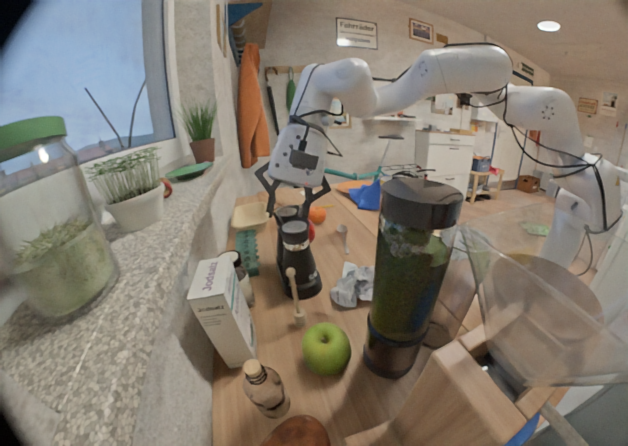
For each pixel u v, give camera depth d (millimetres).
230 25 800
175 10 422
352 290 388
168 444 105
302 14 1474
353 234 582
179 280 236
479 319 314
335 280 424
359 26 1656
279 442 159
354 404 218
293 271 281
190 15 450
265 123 1253
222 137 709
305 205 405
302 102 363
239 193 1049
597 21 773
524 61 2367
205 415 184
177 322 203
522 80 2506
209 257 387
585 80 2067
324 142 395
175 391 151
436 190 161
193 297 194
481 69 271
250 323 292
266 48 1541
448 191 159
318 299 380
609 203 251
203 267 239
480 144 2786
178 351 185
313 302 374
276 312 353
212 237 434
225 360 246
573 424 335
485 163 2595
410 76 360
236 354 245
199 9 451
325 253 507
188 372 189
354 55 1793
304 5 1435
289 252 353
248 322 280
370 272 413
